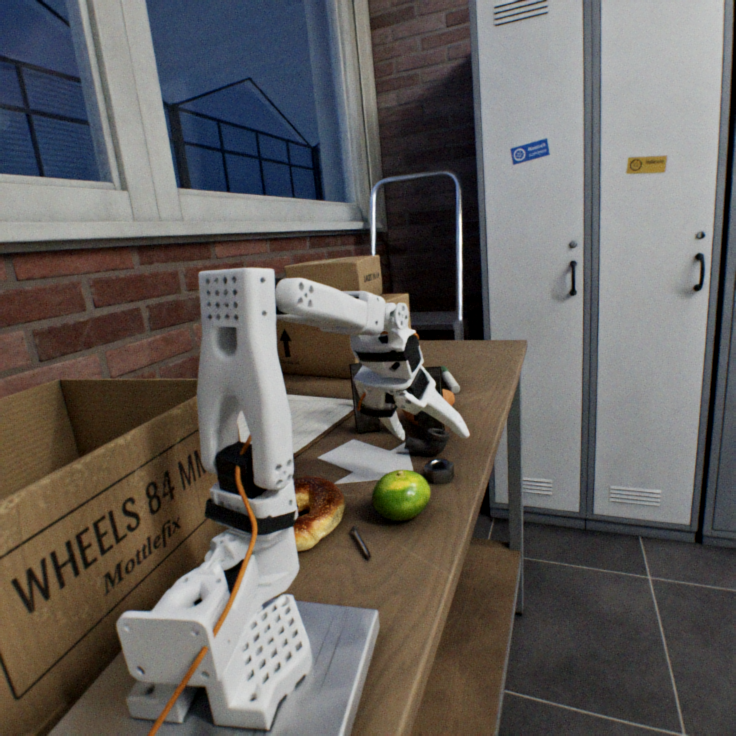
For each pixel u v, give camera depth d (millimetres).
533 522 1710
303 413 778
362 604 358
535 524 1700
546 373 1552
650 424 1465
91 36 828
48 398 533
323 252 1554
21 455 501
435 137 1931
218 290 292
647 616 1249
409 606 352
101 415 541
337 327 407
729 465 1405
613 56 1268
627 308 1410
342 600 364
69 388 545
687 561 1433
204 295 300
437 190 1982
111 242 820
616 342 1446
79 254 767
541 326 1521
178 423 403
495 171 1459
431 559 401
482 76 1406
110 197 851
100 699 278
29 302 694
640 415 1470
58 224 697
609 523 1602
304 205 1493
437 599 356
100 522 323
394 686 288
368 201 1954
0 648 256
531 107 1377
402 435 523
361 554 417
